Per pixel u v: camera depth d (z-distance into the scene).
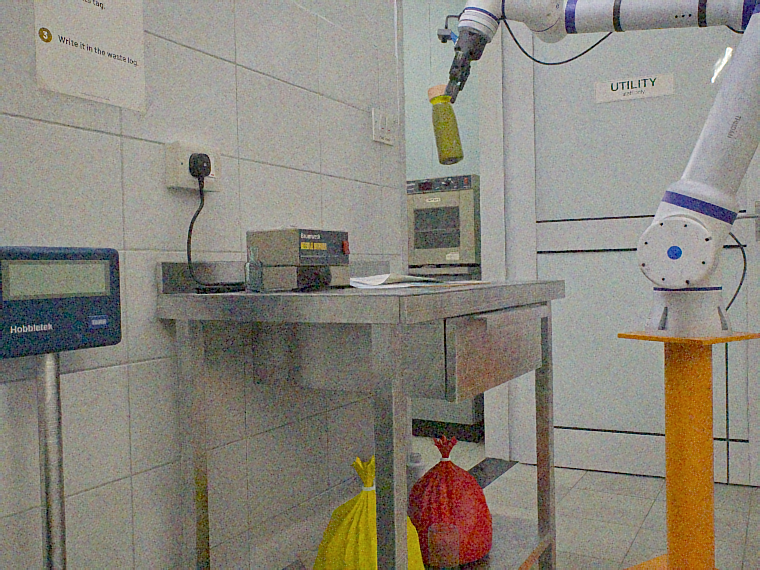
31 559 1.041
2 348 0.910
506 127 2.961
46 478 0.992
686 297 1.636
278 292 1.176
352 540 1.206
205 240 1.361
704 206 1.441
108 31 1.167
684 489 1.673
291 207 1.601
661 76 2.665
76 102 1.114
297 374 1.319
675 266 1.465
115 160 1.178
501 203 2.971
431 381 1.171
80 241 1.118
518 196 2.898
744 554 1.982
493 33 1.736
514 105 2.894
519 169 2.893
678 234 1.461
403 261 2.069
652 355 2.708
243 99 1.461
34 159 1.050
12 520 1.016
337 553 1.208
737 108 1.421
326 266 1.274
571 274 2.830
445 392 1.159
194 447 1.228
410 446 2.098
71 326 0.999
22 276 0.934
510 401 2.991
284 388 1.573
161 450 1.260
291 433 1.594
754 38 1.409
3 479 1.004
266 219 1.523
